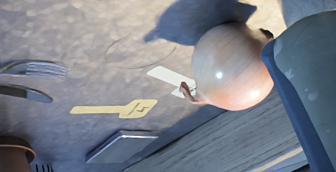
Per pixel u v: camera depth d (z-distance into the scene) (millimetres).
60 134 641
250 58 449
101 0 417
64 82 524
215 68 453
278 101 643
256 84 453
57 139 653
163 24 472
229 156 684
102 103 589
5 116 561
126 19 451
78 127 634
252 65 449
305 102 58
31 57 467
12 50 449
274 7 491
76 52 479
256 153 655
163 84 583
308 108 57
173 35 494
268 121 650
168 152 763
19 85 507
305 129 55
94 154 709
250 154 661
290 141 623
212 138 709
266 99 657
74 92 549
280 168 2174
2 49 443
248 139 667
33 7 403
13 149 613
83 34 455
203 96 478
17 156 611
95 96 569
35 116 578
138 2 433
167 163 761
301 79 60
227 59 449
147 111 639
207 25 492
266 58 69
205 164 711
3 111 549
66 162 737
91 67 511
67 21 432
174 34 493
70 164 748
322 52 60
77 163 751
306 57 61
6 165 592
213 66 454
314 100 56
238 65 447
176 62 544
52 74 504
